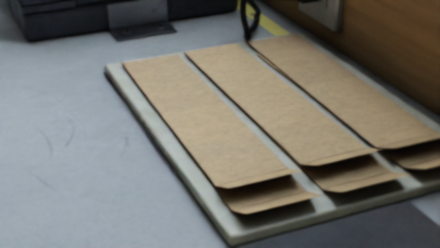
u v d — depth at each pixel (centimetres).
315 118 52.4
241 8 64.0
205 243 41.3
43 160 49.7
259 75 59.2
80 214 44.0
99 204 44.9
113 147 51.2
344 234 34.2
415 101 57.1
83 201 45.2
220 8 75.3
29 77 62.1
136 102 55.7
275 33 70.6
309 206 43.0
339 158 46.0
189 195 45.7
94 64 64.5
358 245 33.4
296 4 72.3
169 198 45.4
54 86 60.4
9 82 61.3
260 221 41.7
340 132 50.5
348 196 43.9
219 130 50.9
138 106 55.1
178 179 47.4
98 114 55.8
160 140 50.5
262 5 78.3
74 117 55.4
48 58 65.8
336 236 34.1
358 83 57.6
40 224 43.1
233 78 58.8
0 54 66.8
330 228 34.6
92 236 42.0
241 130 50.9
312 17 68.3
